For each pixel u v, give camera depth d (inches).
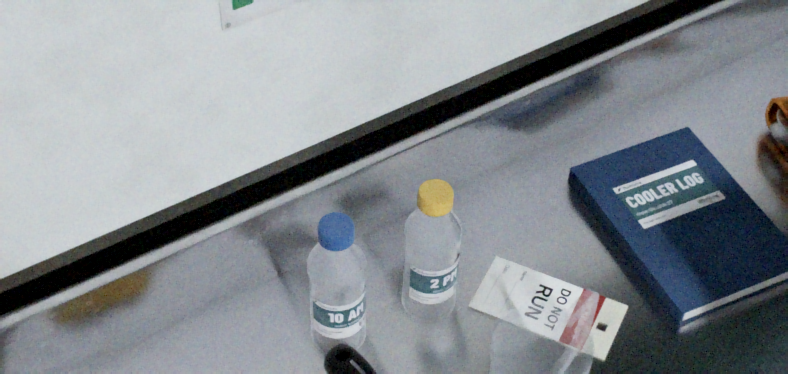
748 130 54.41
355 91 45.95
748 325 47.39
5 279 44.83
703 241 49.00
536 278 48.55
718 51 55.93
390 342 46.50
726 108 55.31
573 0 49.73
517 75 54.11
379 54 45.32
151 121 41.14
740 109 55.28
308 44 42.88
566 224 50.57
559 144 53.59
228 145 44.04
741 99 55.72
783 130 53.12
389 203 49.44
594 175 51.24
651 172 51.42
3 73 36.48
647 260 48.29
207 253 45.11
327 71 44.35
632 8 55.61
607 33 55.82
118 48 38.28
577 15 50.56
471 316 47.38
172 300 45.80
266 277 48.13
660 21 57.60
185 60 40.17
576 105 52.32
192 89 41.22
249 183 48.87
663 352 46.47
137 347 46.10
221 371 45.48
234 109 42.98
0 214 40.15
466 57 48.32
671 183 51.02
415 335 46.74
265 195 49.92
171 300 45.77
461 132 48.95
